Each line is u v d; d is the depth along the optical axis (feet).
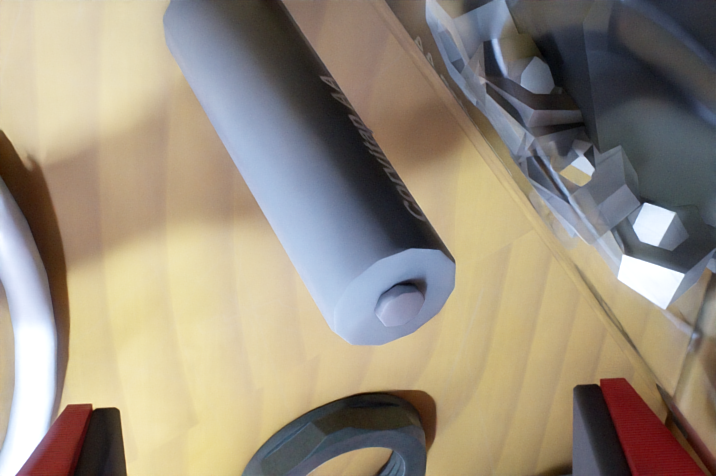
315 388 0.834
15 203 0.642
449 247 0.800
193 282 0.736
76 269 0.698
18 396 0.721
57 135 0.640
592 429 0.364
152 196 0.687
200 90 0.597
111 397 0.768
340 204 0.531
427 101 0.719
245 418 0.826
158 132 0.663
